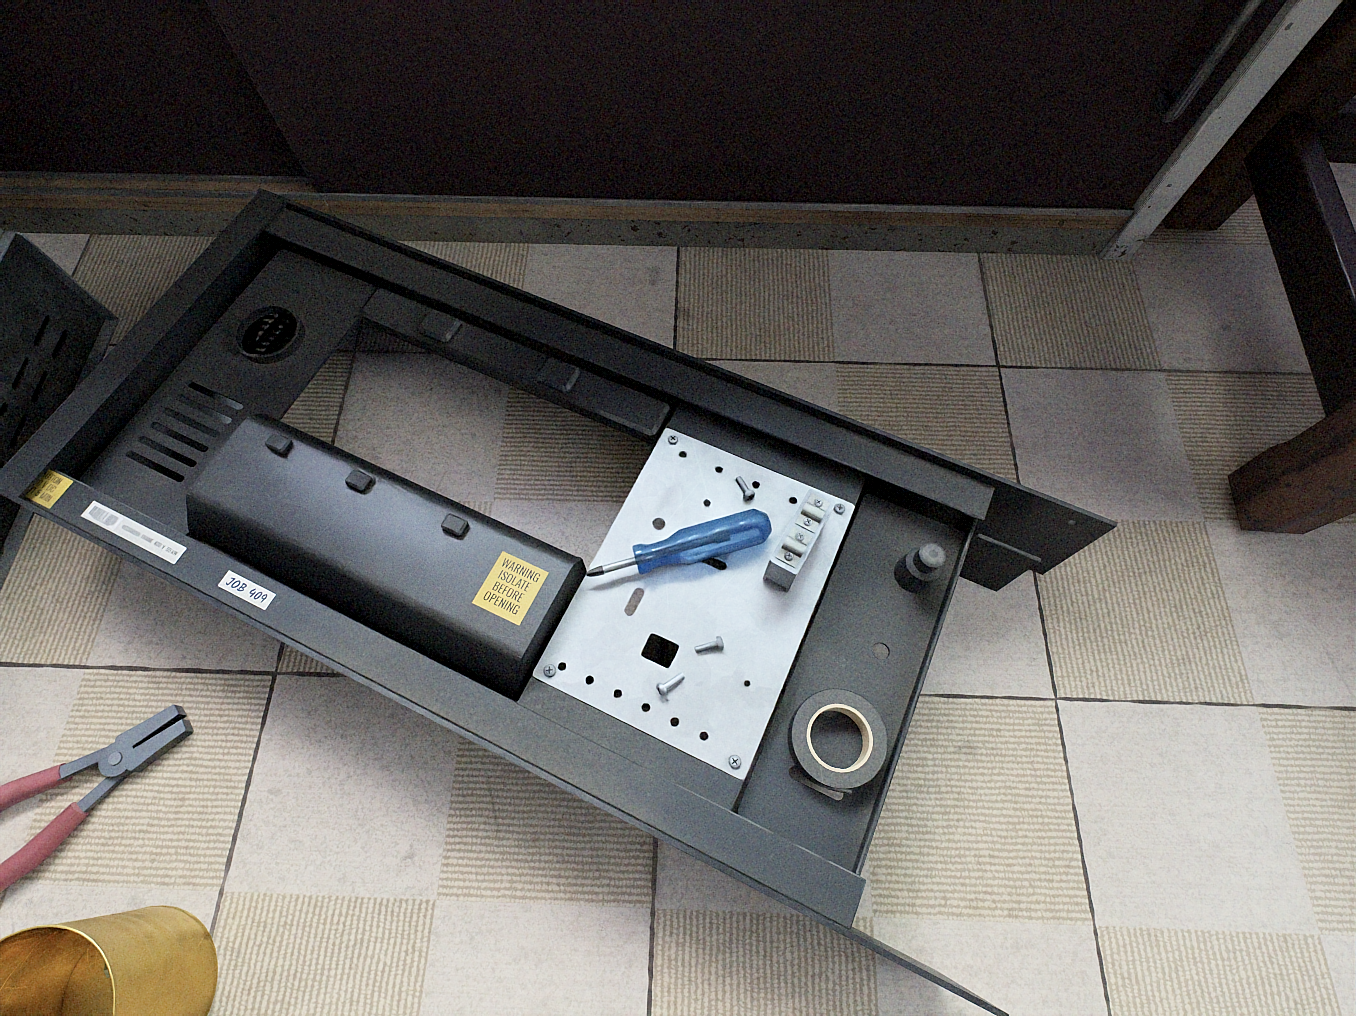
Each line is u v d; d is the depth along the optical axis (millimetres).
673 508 529
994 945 491
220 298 628
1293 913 497
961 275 717
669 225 708
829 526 523
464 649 477
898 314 699
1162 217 670
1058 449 640
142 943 440
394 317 596
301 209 617
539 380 562
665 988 483
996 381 668
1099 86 563
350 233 615
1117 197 661
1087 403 658
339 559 490
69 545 611
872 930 495
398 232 729
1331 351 540
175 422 564
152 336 563
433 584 483
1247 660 566
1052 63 547
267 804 530
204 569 496
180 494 540
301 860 515
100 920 443
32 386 627
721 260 727
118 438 559
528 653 474
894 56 546
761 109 591
